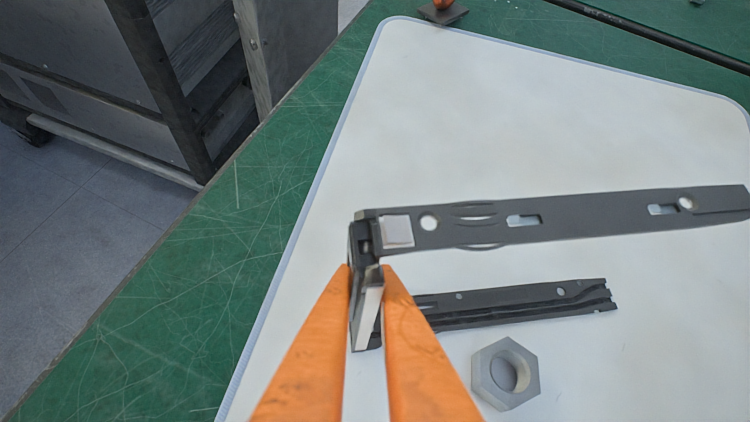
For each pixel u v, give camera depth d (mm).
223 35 874
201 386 206
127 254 1033
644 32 405
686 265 267
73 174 1133
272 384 88
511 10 395
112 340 213
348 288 145
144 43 639
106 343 212
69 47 738
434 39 358
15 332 917
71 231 1049
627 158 310
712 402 224
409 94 321
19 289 965
